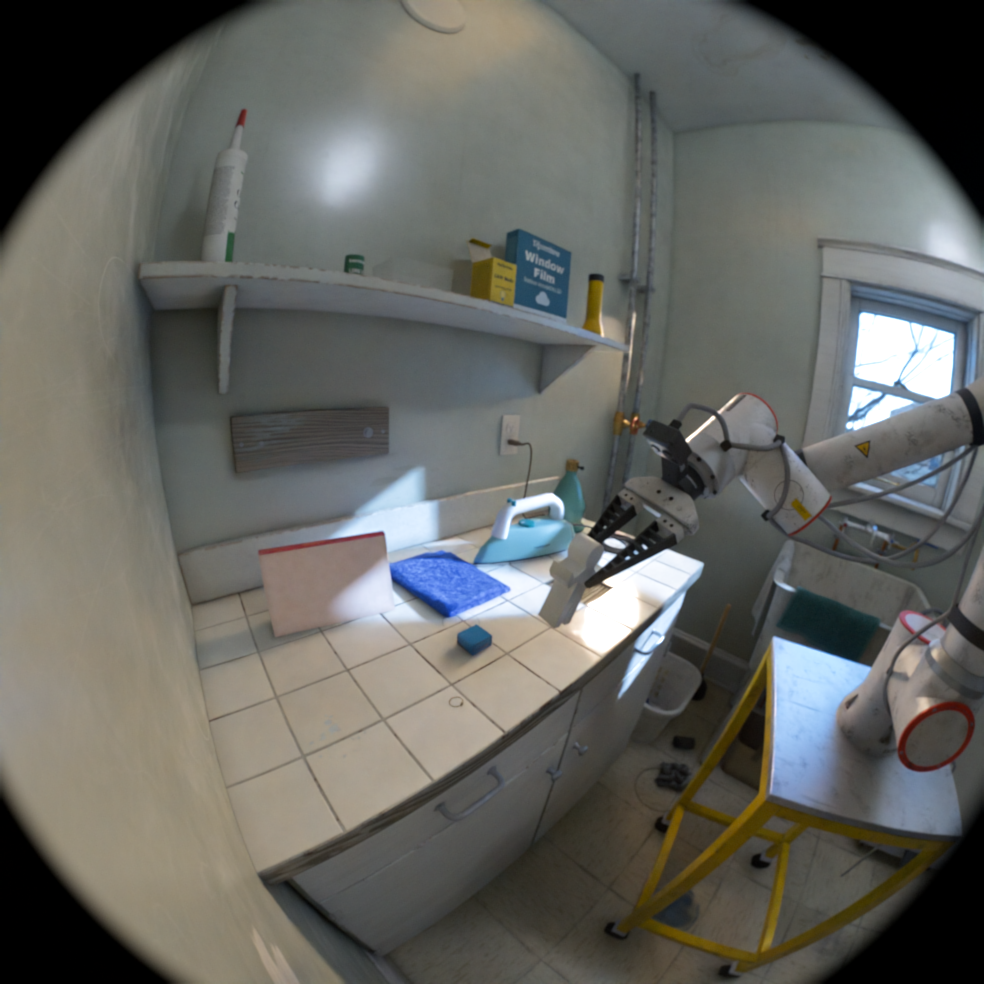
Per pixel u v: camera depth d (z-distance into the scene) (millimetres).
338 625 594
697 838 899
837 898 514
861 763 346
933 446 293
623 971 516
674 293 1474
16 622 57
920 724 232
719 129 1024
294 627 551
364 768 352
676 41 589
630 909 700
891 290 792
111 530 188
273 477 643
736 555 1513
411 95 513
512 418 1033
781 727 451
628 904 716
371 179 558
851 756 364
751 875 721
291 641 537
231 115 331
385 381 747
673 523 393
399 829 371
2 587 52
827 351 1049
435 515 926
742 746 1074
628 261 1207
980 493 665
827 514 1185
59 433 110
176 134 269
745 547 1476
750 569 1470
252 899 157
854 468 380
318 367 640
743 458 401
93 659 112
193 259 416
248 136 373
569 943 617
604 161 958
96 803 63
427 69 496
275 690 435
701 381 1491
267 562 522
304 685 455
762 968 401
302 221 513
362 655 532
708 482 404
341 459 733
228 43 224
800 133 778
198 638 494
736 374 1367
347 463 745
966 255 469
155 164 217
